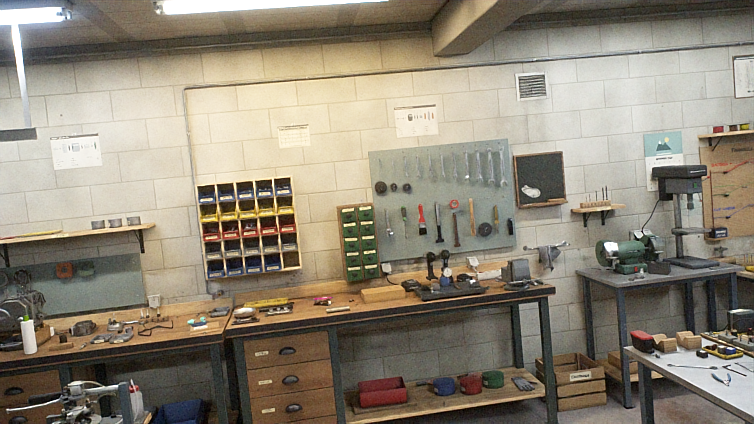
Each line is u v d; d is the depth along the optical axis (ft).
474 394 12.938
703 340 8.549
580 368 14.350
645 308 14.857
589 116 14.366
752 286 15.219
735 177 14.890
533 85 14.151
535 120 14.191
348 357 13.921
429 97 13.817
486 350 14.364
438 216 13.819
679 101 14.654
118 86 12.892
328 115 13.531
